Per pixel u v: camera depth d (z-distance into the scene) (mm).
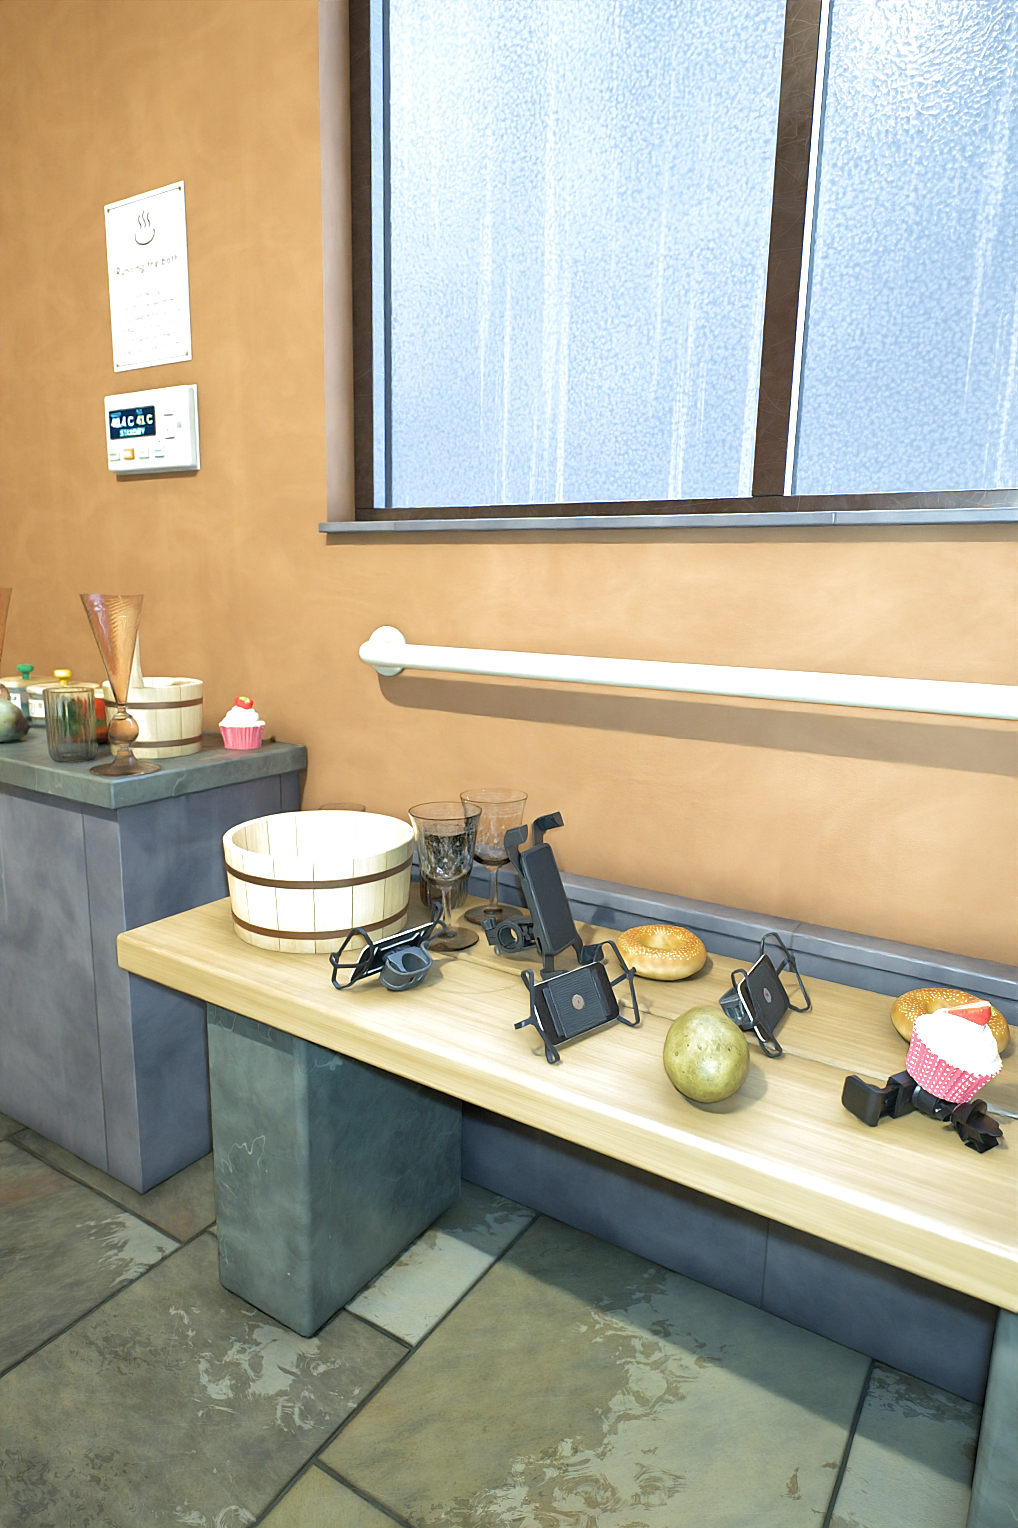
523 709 1230
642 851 1167
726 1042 735
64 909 1309
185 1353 1050
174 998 1321
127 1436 947
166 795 1242
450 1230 1260
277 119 1299
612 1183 1224
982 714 873
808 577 1005
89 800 1199
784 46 991
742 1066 736
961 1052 702
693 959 988
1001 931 956
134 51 1428
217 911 1165
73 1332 1077
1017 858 937
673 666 1034
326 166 1279
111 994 1278
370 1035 878
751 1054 837
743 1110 747
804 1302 1099
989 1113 751
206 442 1476
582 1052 834
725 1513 882
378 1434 956
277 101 1294
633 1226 1216
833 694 939
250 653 1497
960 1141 711
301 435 1366
